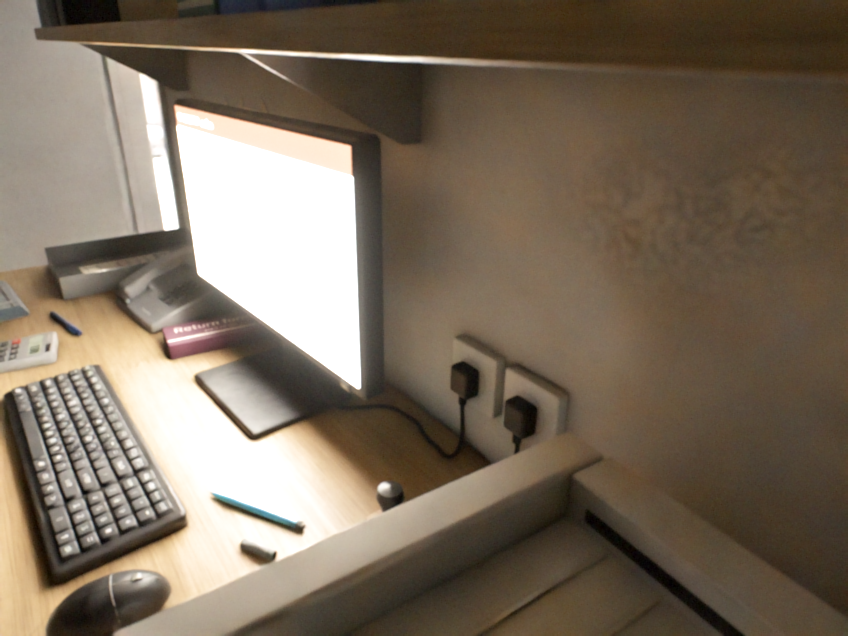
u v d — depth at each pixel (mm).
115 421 836
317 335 787
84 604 555
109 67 2426
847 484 447
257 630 335
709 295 500
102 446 794
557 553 434
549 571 419
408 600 399
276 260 826
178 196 1800
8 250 2413
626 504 425
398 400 937
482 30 227
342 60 671
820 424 452
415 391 931
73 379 938
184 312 1167
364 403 928
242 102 1232
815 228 425
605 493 435
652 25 172
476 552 423
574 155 580
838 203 410
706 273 498
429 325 856
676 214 508
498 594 401
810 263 432
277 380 965
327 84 669
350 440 841
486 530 421
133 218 2676
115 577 581
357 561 375
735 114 451
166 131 1722
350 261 677
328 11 313
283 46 364
